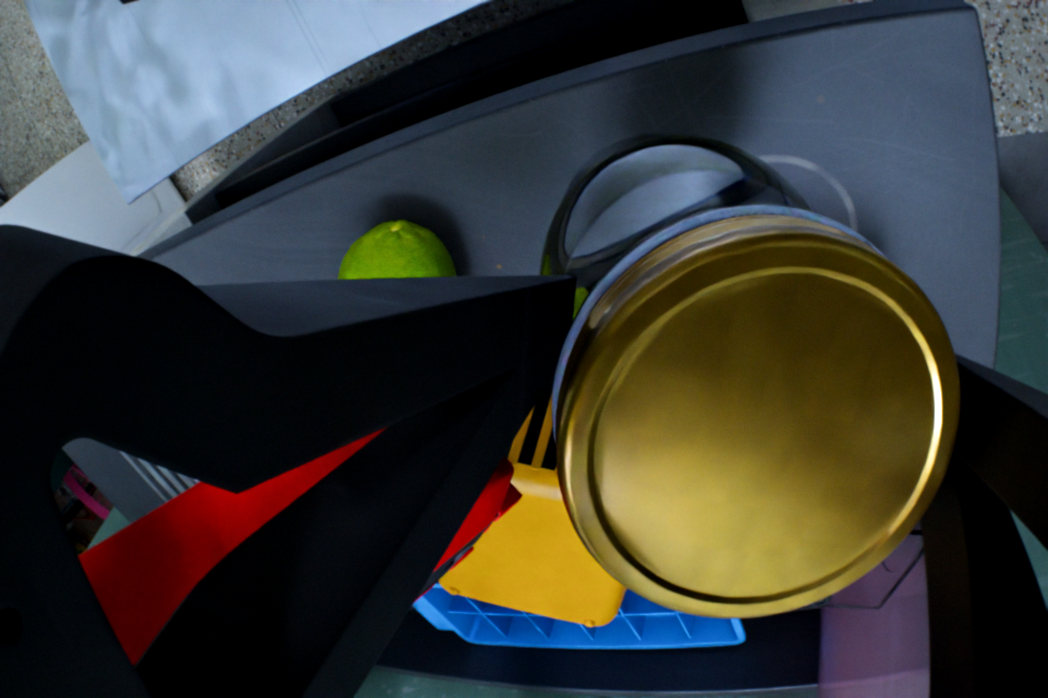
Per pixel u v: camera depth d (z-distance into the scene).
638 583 0.065
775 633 0.440
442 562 0.114
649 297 0.055
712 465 0.060
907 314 0.053
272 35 0.407
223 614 0.053
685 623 0.444
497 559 0.327
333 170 0.300
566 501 0.063
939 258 0.241
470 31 1.045
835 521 0.060
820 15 0.210
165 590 0.084
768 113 0.227
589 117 0.250
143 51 0.435
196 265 0.366
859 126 0.218
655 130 0.246
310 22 0.395
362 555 0.058
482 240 0.302
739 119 0.233
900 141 0.215
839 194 0.239
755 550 0.062
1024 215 0.933
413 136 0.282
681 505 0.062
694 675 0.441
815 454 0.058
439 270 0.277
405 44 1.087
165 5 0.402
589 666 0.487
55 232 1.076
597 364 0.057
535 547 0.310
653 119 0.243
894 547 0.060
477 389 0.073
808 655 0.410
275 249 0.340
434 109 0.703
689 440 0.059
